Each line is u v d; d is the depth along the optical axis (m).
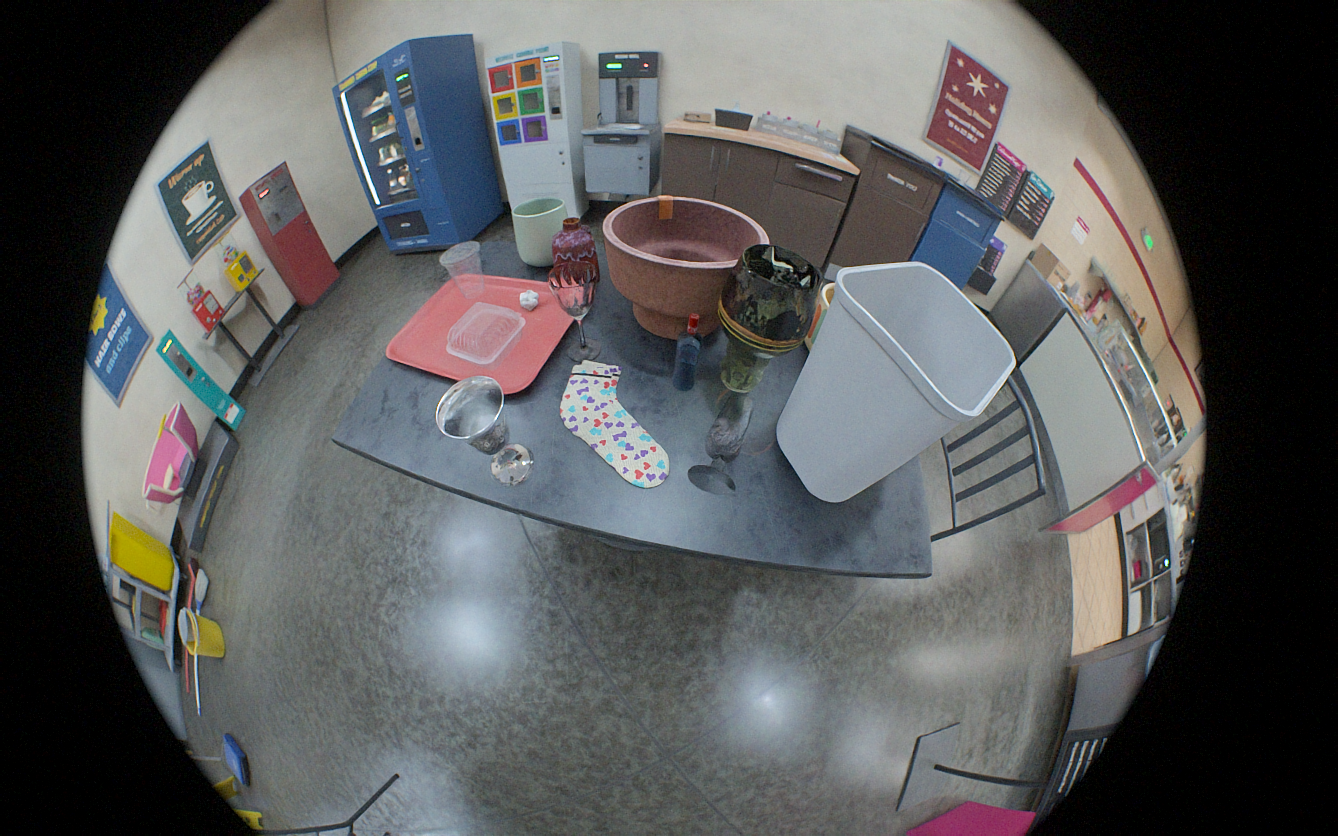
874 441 0.305
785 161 1.448
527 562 1.090
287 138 0.984
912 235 1.524
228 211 0.780
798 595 1.032
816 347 0.355
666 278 0.469
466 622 0.951
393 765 0.558
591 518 0.456
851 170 1.330
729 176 1.631
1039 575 0.880
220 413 1.124
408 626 0.909
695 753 0.736
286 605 0.814
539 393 0.570
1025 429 0.447
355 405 0.552
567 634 0.962
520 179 2.049
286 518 1.047
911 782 0.484
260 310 1.461
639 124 1.744
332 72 0.910
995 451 0.536
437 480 0.475
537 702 0.823
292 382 1.543
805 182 1.520
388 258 2.353
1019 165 0.844
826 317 0.324
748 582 1.066
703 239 0.653
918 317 0.401
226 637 0.544
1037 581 0.865
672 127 1.418
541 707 0.814
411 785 0.525
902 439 0.270
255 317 1.515
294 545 0.984
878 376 0.272
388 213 1.907
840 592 1.026
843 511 0.461
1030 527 1.054
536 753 0.714
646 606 1.024
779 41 1.053
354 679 0.733
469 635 0.927
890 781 0.532
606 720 0.804
